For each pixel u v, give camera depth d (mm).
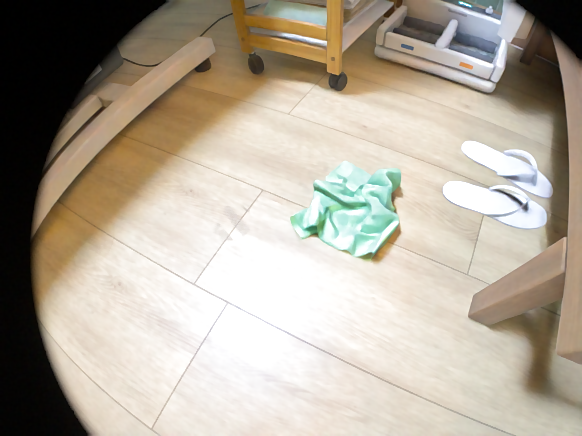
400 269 522
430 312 488
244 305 483
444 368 448
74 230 536
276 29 627
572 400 423
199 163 620
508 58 898
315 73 785
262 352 450
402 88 766
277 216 564
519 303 363
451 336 471
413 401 425
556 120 750
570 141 347
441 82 790
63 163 514
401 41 740
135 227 543
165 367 432
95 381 411
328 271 515
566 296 247
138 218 553
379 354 455
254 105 713
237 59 817
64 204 566
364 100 733
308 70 791
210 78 770
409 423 411
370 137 670
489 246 550
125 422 388
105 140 591
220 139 655
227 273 507
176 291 489
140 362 432
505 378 441
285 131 671
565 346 219
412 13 848
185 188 589
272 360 445
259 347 453
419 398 427
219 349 449
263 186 596
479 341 468
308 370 441
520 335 473
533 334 474
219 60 816
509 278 385
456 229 564
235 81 762
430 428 408
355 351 456
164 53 850
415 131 686
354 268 520
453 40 829
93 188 586
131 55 864
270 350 452
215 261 517
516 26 503
